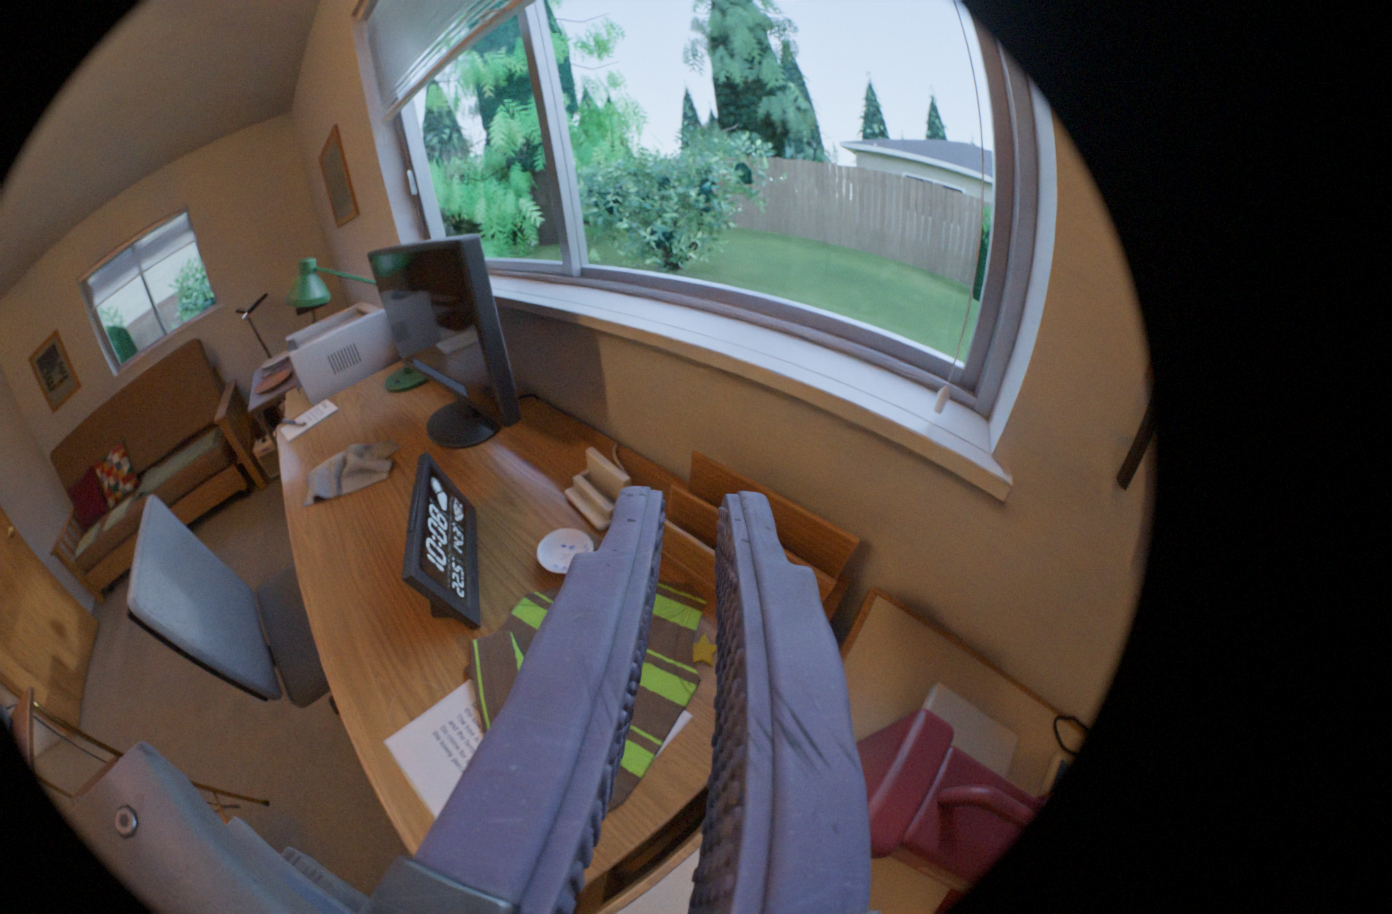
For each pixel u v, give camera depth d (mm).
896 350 345
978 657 232
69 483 1341
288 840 600
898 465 312
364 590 532
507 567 537
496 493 663
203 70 653
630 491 96
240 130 1545
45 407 1185
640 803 269
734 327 473
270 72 1037
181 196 1505
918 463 289
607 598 61
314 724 965
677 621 424
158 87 524
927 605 317
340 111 1014
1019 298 161
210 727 887
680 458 622
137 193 1226
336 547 612
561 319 635
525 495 648
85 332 1335
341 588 539
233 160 1643
